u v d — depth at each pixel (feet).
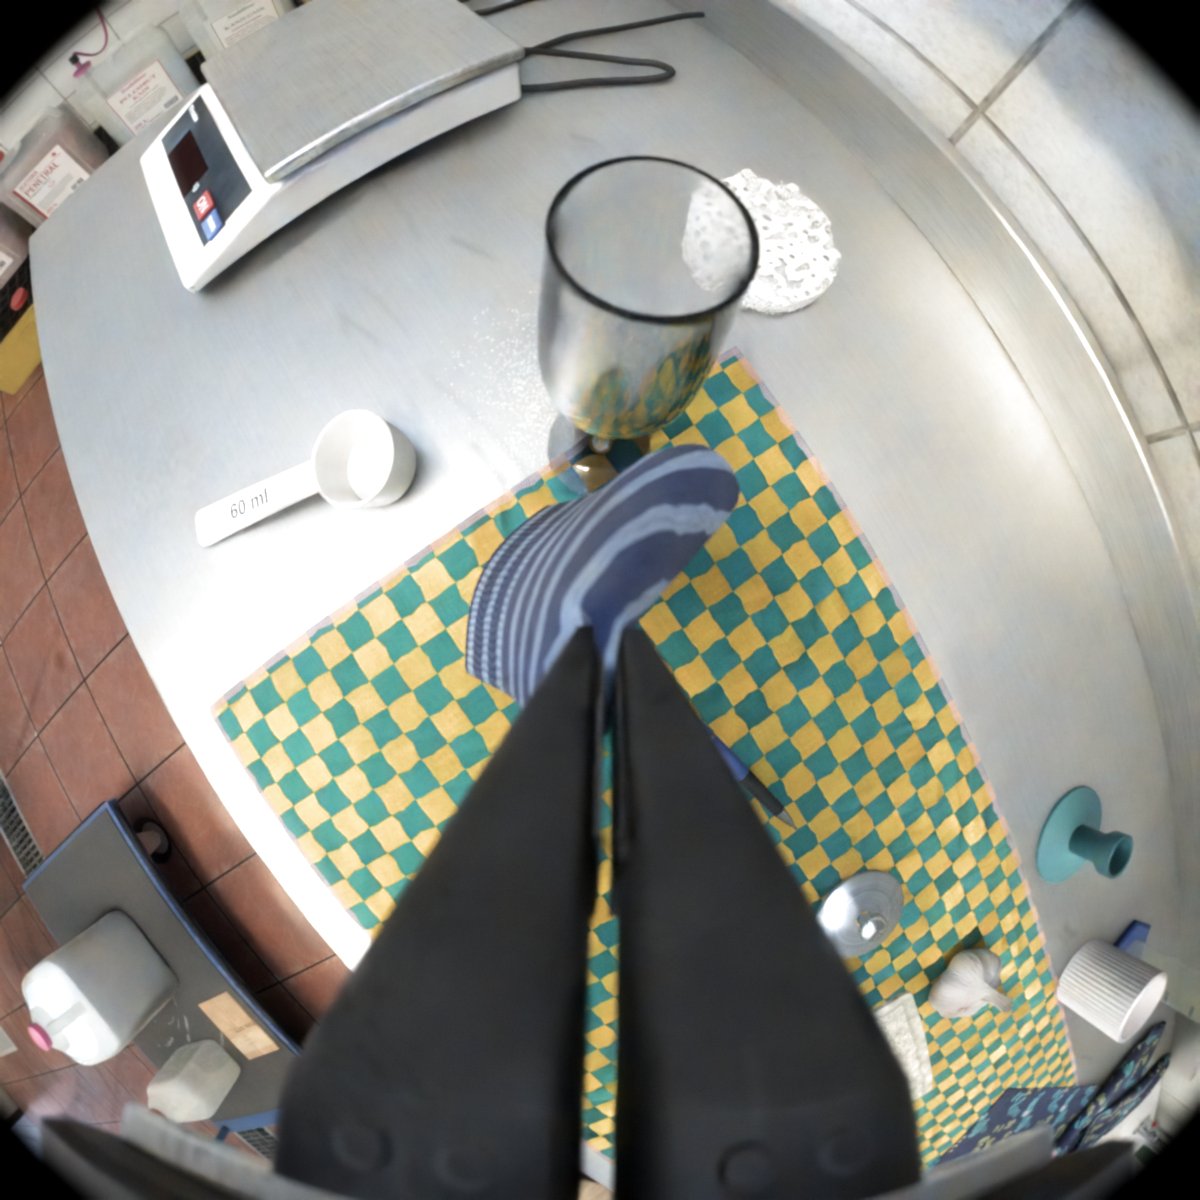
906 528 1.166
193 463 1.081
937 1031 1.180
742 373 1.140
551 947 0.174
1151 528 1.007
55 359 1.046
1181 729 1.123
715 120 1.144
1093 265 0.816
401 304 1.106
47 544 3.747
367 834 1.101
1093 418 1.032
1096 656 1.204
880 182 1.159
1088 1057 1.242
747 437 1.141
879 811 1.160
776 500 1.145
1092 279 0.845
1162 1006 1.275
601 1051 1.129
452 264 1.112
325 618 1.096
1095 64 0.413
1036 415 1.191
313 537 1.099
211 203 0.932
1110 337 0.897
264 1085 3.218
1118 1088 1.188
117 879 3.164
